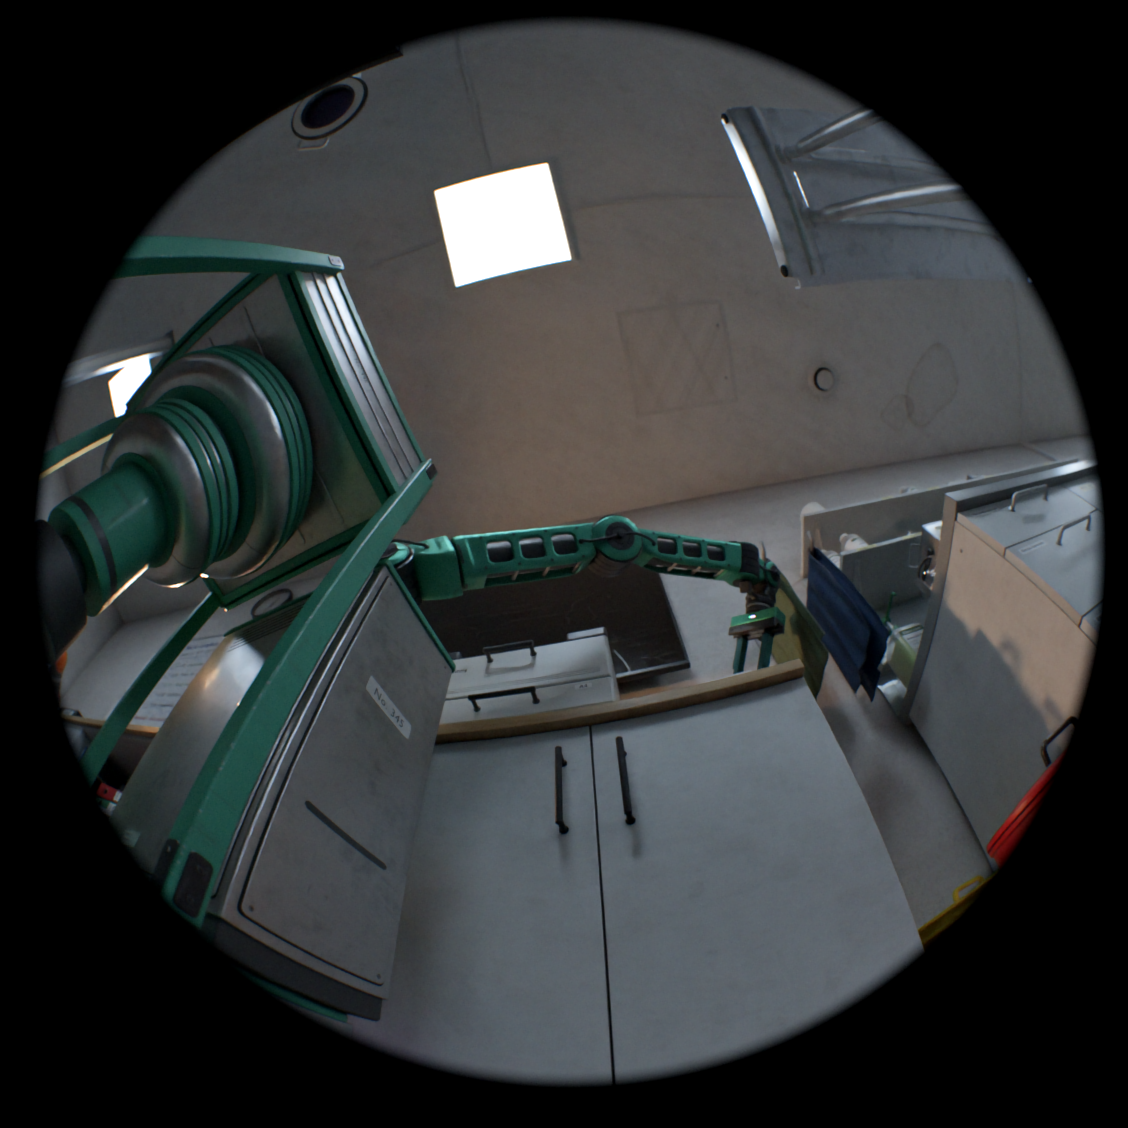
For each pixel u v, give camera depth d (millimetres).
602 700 816
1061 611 422
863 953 306
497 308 2126
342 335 626
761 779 603
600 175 1813
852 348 2188
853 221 491
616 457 2478
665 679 1433
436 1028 322
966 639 718
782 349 2214
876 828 459
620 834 581
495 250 1963
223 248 326
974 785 638
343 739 417
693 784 630
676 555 1020
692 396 2336
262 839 262
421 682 612
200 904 140
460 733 796
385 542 552
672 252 2004
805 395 2322
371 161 1690
